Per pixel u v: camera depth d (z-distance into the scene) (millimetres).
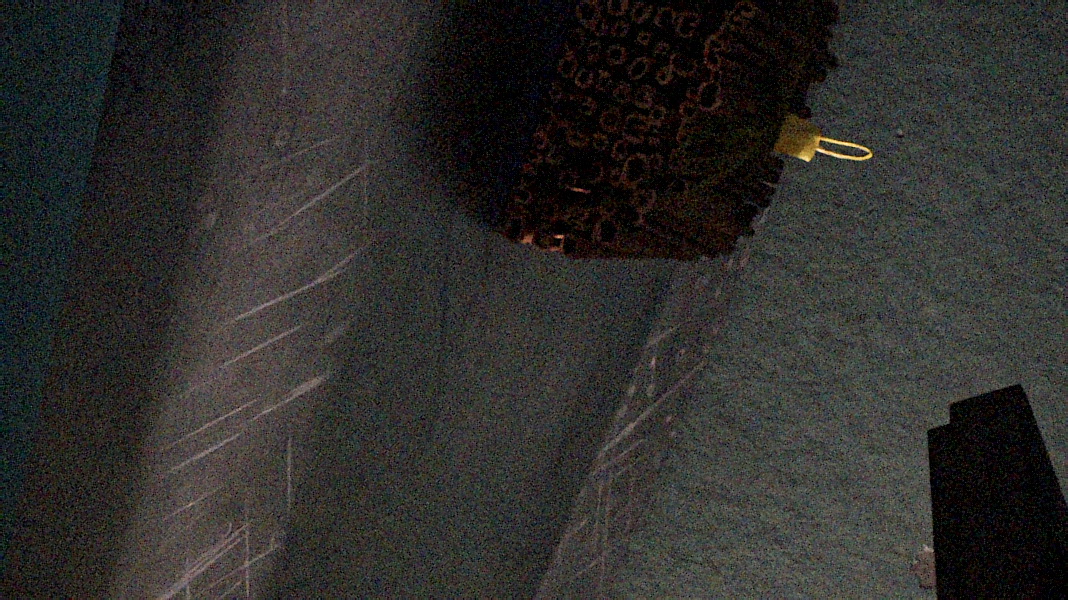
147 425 690
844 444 990
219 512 739
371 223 745
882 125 994
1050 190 956
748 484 1010
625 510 993
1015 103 966
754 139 797
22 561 667
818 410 997
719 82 766
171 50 631
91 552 692
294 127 691
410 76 730
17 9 562
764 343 1012
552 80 801
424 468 836
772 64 796
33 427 630
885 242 989
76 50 584
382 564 839
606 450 954
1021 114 965
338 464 787
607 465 960
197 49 640
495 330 838
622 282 905
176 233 665
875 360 987
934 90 984
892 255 987
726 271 980
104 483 684
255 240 697
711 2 773
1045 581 138
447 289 800
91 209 630
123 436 682
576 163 806
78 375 654
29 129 582
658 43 778
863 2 1003
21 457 631
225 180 673
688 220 811
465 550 887
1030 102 963
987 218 968
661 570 1027
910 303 981
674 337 964
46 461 657
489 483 881
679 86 784
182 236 667
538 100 799
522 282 841
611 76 787
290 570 789
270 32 663
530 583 945
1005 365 959
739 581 1009
